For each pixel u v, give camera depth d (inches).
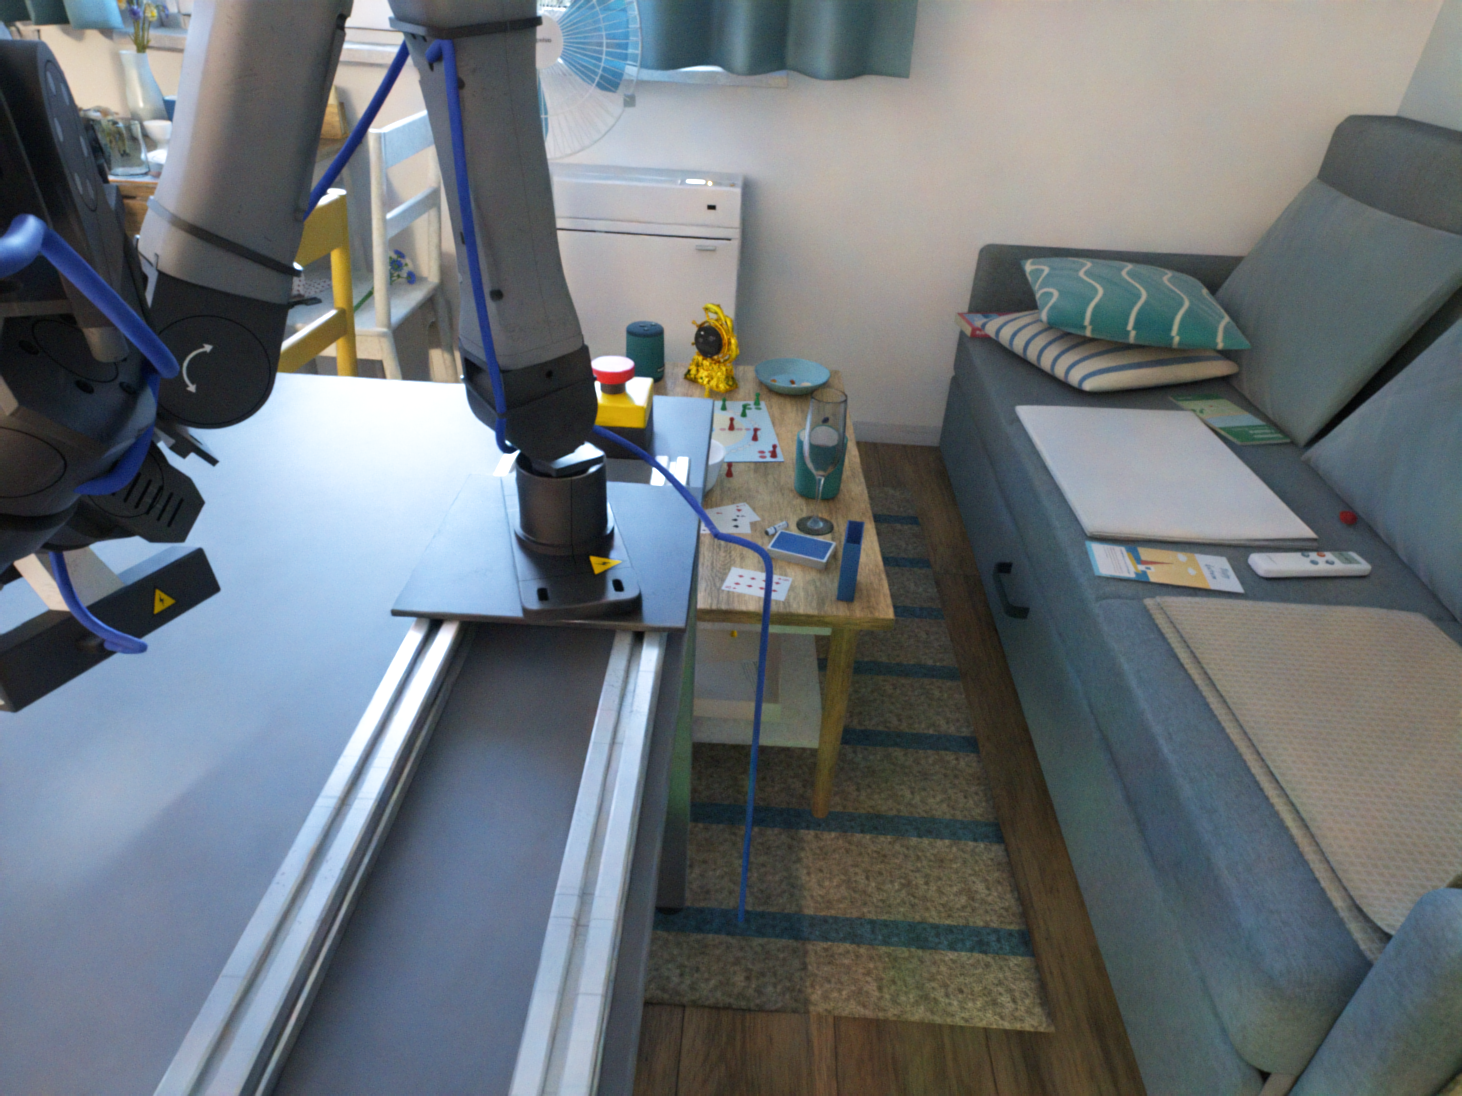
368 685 23.05
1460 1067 29.57
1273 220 93.66
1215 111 88.88
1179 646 49.64
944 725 67.96
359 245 97.68
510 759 21.15
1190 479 65.81
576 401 23.13
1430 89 84.14
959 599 81.92
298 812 19.65
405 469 32.55
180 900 17.80
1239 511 61.98
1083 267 80.86
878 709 69.10
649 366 73.72
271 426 34.91
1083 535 59.95
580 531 24.99
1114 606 53.53
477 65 18.21
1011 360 86.02
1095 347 78.43
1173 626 51.09
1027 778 64.09
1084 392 79.91
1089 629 54.42
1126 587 55.15
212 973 16.59
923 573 84.93
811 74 80.63
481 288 19.68
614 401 33.02
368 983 16.52
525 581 23.90
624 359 33.78
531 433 22.71
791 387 72.50
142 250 17.38
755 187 94.62
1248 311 80.79
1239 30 85.43
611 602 23.37
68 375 11.17
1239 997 36.69
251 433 34.34
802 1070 46.67
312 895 16.58
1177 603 52.49
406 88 91.79
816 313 101.07
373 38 91.47
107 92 93.79
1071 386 80.96
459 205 20.33
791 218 96.01
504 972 16.79
